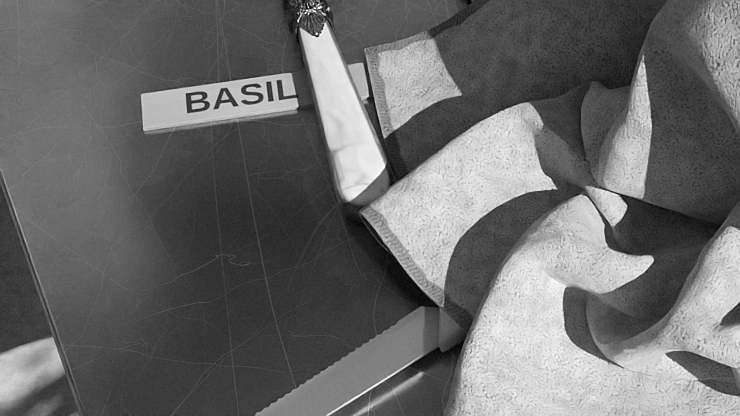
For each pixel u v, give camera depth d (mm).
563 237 478
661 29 451
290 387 494
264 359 500
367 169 523
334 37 560
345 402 483
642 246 508
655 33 455
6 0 590
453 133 544
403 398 491
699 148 473
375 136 533
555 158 515
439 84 553
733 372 458
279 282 516
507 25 540
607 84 532
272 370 497
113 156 547
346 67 551
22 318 1049
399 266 518
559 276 484
